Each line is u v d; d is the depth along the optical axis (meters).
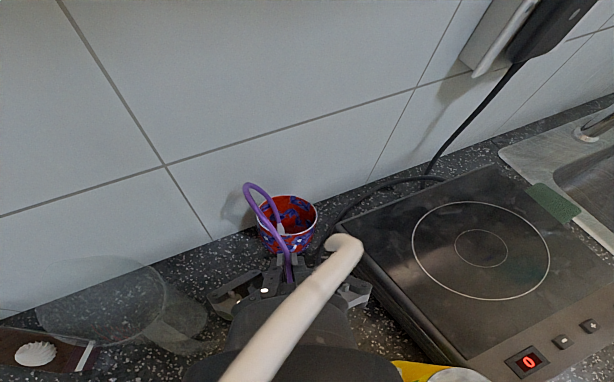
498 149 0.400
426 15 0.171
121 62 0.126
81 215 0.202
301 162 0.258
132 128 0.157
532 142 0.403
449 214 0.283
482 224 0.282
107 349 0.286
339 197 0.359
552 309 0.259
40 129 0.137
